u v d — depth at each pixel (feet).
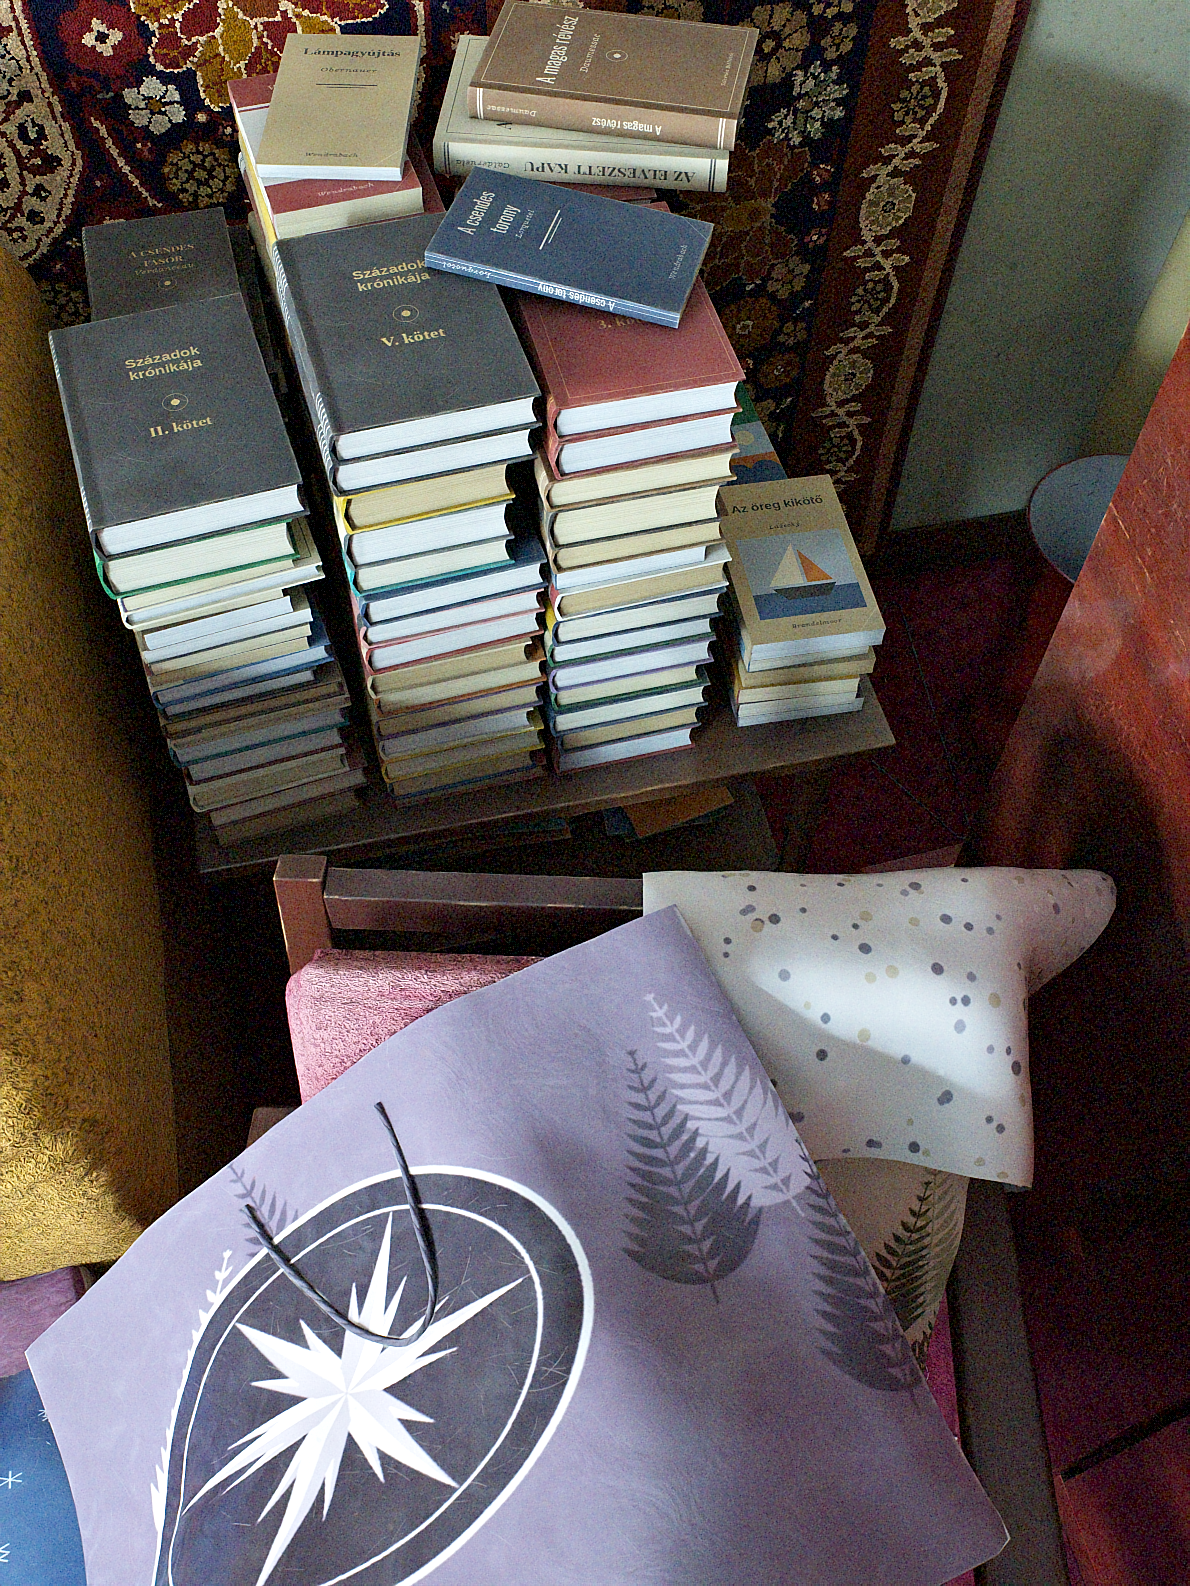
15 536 3.471
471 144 3.616
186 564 3.238
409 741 3.968
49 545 3.676
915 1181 2.869
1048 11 4.593
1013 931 2.760
